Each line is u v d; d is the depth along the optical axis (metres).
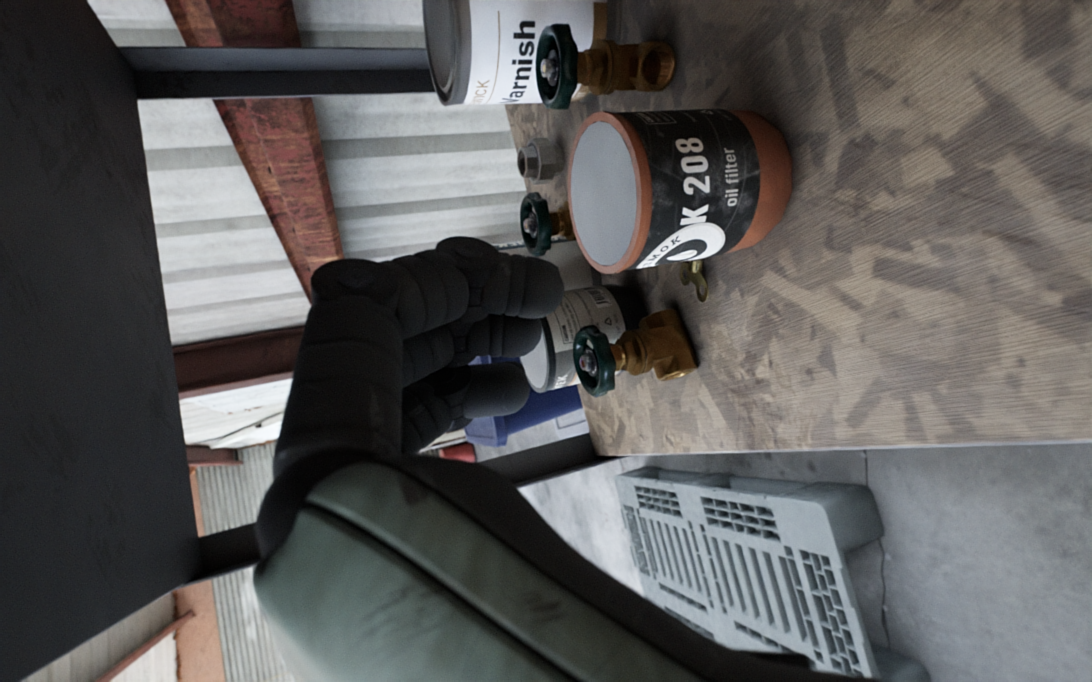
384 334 0.107
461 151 1.238
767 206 0.253
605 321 0.391
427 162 1.246
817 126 0.243
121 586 0.318
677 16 0.319
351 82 0.595
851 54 0.222
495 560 0.065
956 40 0.185
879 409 0.241
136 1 0.687
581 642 0.061
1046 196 0.170
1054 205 0.169
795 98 0.252
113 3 0.682
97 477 0.316
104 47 0.461
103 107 0.433
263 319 2.070
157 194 1.107
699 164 0.232
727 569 1.654
